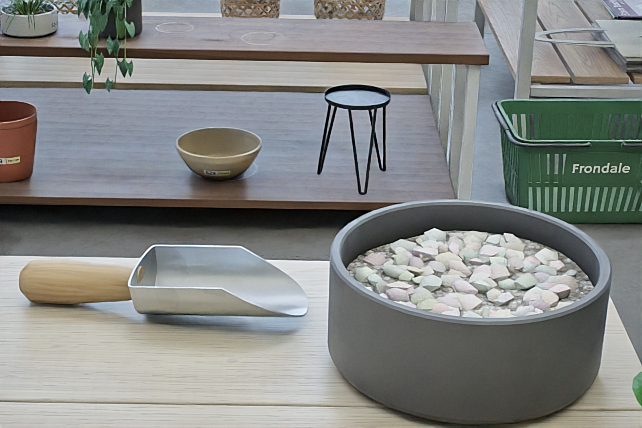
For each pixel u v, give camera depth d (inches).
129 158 119.16
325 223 115.19
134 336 28.24
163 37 107.60
